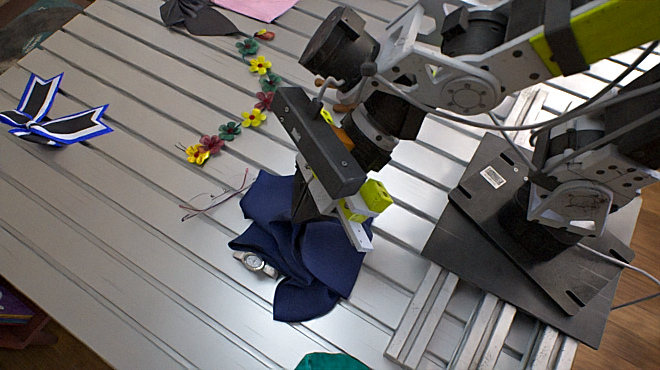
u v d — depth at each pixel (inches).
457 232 20.24
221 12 31.17
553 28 9.34
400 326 18.45
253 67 27.92
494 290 18.84
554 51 9.78
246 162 25.27
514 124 23.50
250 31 30.08
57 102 27.45
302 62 13.74
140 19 31.11
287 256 20.01
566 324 18.03
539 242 18.09
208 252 22.08
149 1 32.07
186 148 25.33
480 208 20.38
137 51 29.48
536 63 10.56
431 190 23.43
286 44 29.33
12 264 22.10
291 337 19.89
